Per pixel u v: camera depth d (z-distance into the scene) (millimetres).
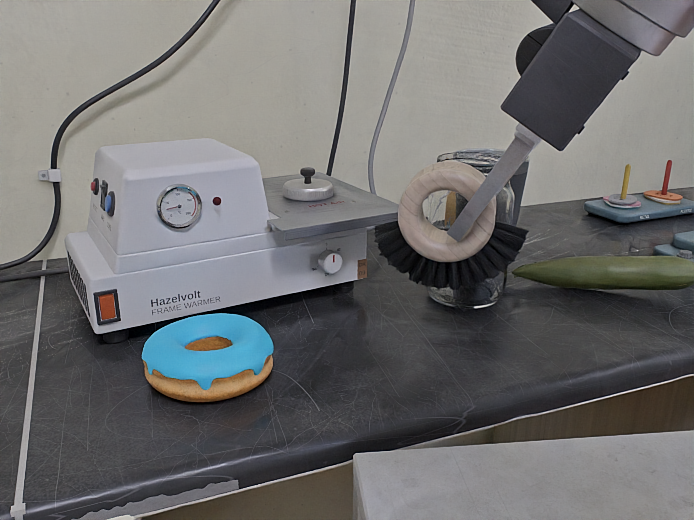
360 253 623
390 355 519
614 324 576
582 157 966
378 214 577
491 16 834
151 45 693
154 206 511
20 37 645
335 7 754
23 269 693
